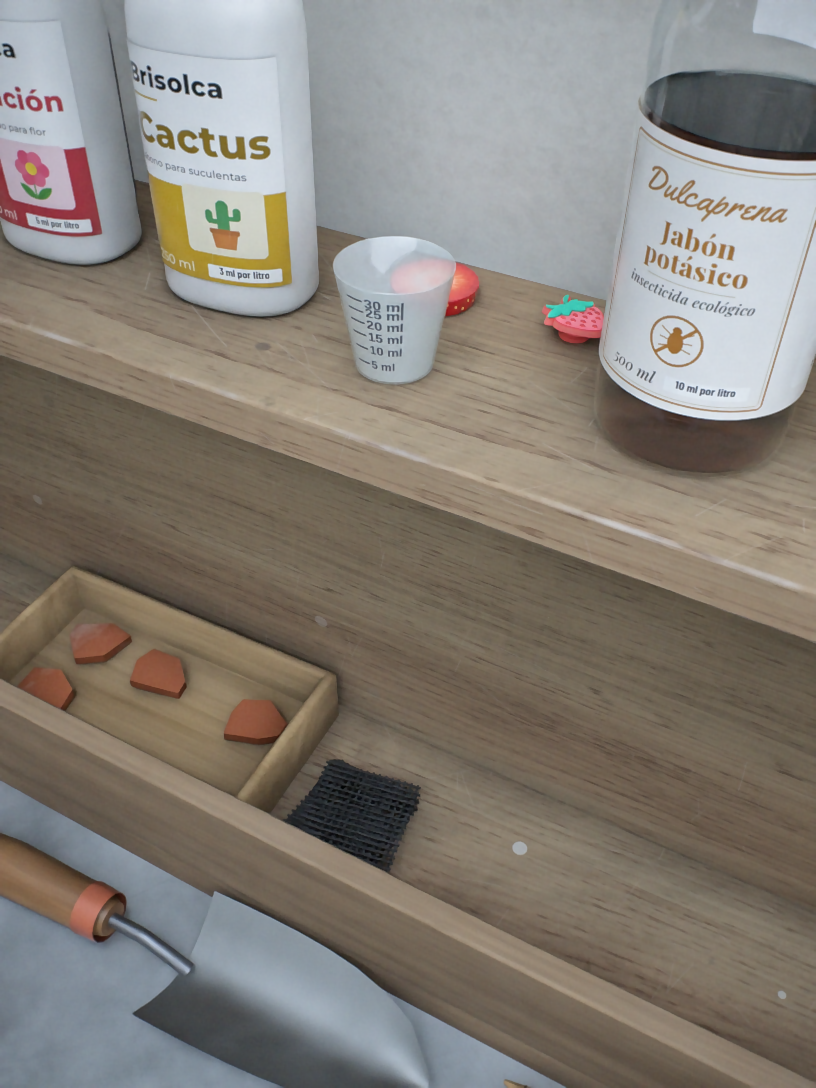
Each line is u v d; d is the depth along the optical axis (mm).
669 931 543
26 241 419
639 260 287
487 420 343
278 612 622
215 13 315
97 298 401
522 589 505
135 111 481
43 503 678
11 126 382
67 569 718
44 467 650
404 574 542
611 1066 442
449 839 583
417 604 552
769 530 304
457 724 604
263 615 632
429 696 600
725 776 517
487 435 337
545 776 593
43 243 415
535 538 324
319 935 514
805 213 258
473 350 376
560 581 488
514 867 571
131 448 591
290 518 559
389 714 632
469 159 414
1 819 583
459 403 350
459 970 455
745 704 479
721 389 295
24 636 655
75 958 523
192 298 392
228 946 519
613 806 579
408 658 586
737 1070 397
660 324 290
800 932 543
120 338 379
